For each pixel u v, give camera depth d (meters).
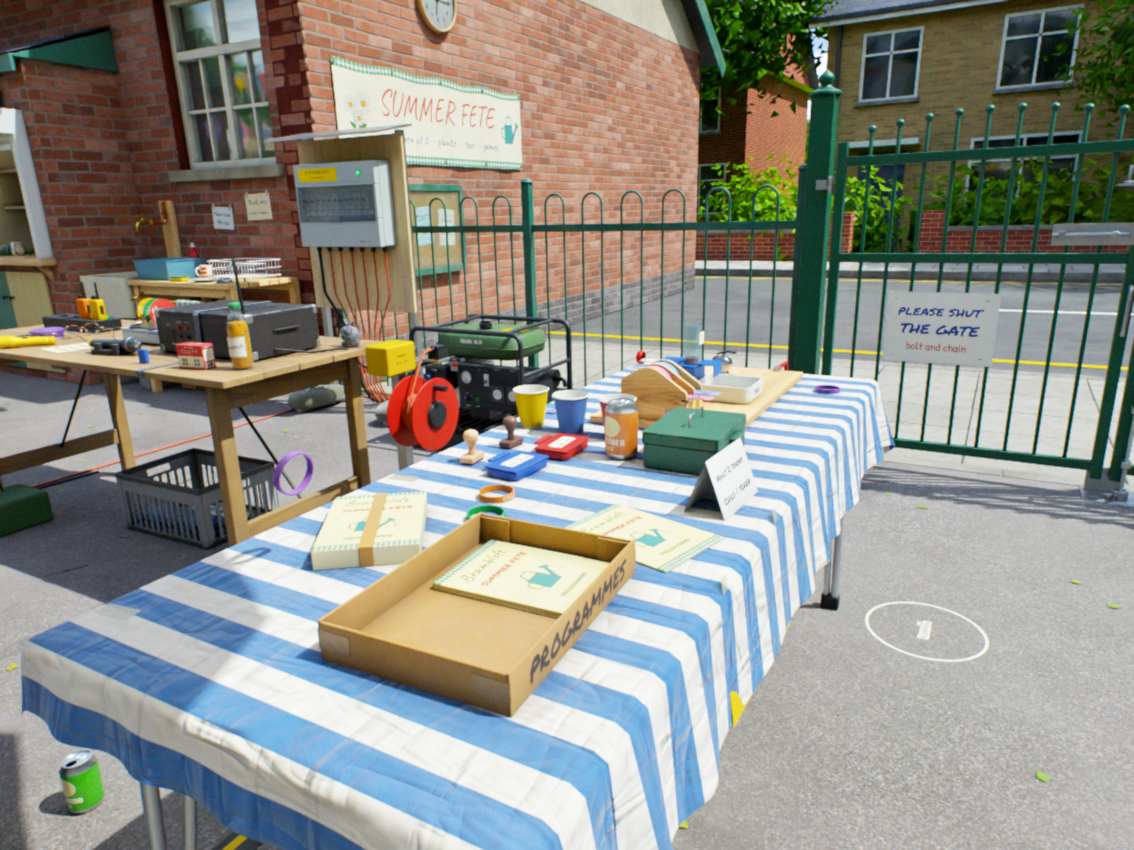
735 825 1.514
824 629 2.190
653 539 1.143
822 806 1.556
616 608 0.957
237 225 5.345
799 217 3.507
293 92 4.784
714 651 0.955
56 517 3.174
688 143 10.225
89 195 5.503
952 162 3.069
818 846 1.462
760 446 1.575
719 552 1.103
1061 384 4.897
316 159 4.489
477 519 1.131
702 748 0.890
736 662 1.035
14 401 5.217
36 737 1.835
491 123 6.343
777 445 1.578
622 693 0.791
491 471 1.429
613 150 8.346
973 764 1.663
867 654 2.066
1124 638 2.118
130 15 5.333
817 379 2.148
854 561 2.595
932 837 1.478
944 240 3.150
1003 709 1.837
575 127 7.580
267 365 2.361
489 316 4.157
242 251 5.384
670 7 9.222
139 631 0.937
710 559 1.082
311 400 4.674
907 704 1.861
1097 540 2.710
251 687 0.820
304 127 4.813
